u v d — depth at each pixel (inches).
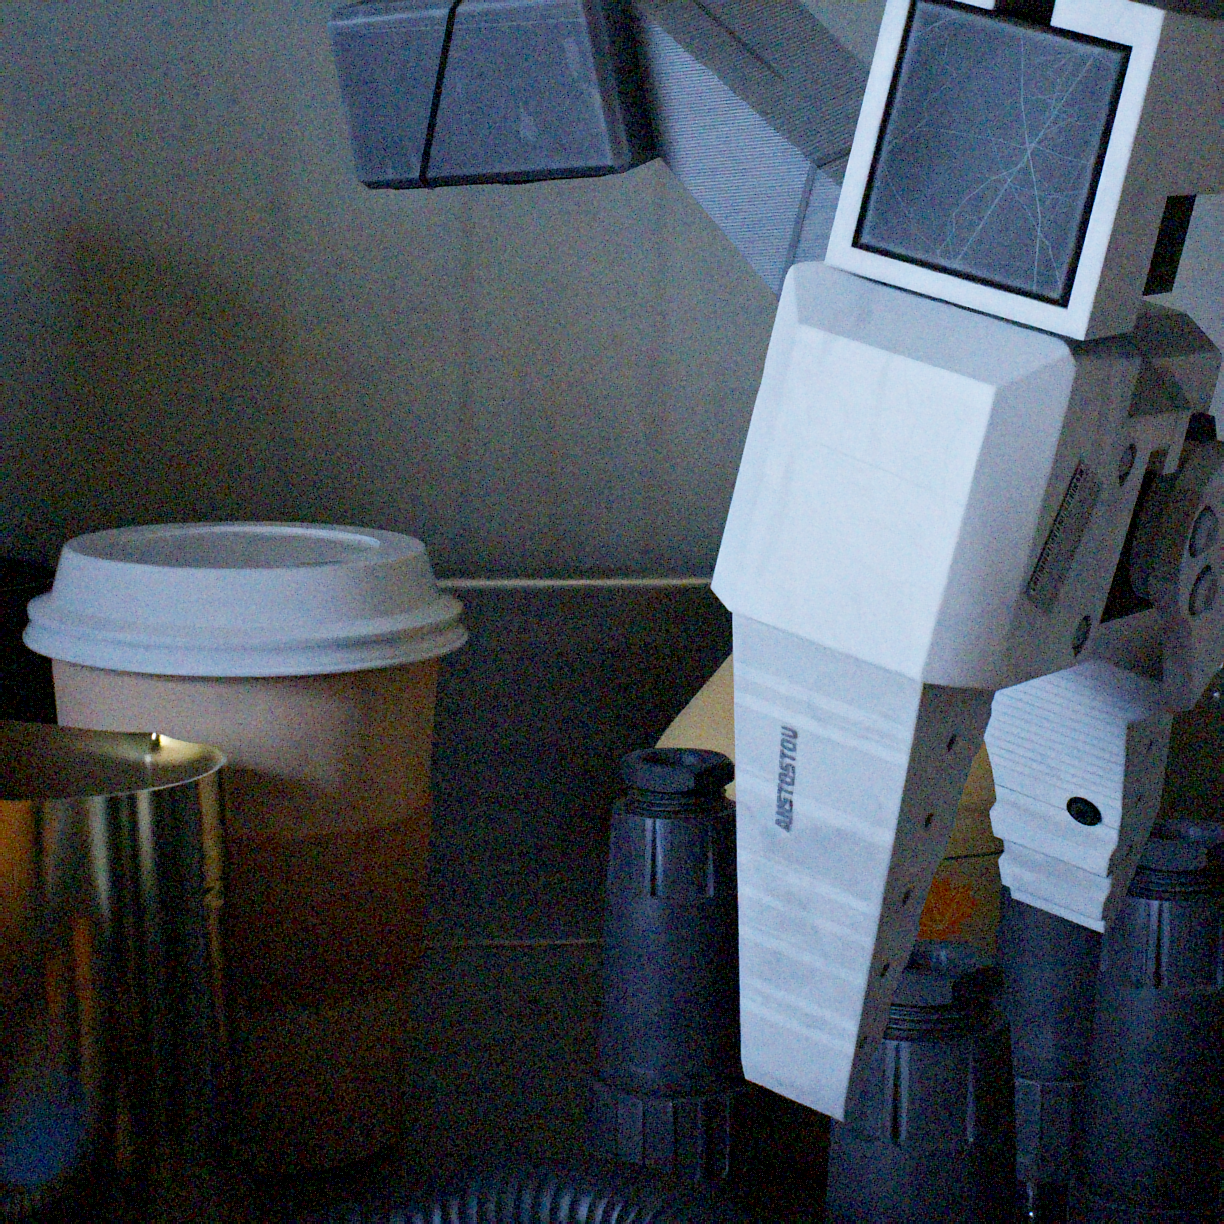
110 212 30.30
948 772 13.03
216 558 23.39
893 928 13.16
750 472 12.89
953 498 12.29
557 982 29.09
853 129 13.88
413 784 23.59
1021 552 12.37
